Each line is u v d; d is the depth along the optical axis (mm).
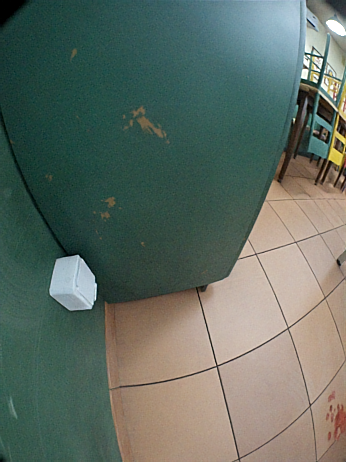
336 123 566
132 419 294
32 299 142
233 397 336
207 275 436
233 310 508
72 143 133
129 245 275
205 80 119
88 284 242
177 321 489
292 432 204
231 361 406
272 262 626
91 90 102
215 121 156
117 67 93
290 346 407
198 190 225
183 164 191
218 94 132
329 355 339
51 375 130
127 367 392
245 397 330
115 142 150
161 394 350
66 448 71
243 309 509
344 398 180
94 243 250
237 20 63
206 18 65
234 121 158
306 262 622
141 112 134
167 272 372
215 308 515
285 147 1673
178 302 528
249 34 75
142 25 66
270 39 73
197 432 276
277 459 150
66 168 150
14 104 65
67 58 66
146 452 228
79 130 126
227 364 401
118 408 285
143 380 373
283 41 70
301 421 219
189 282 440
